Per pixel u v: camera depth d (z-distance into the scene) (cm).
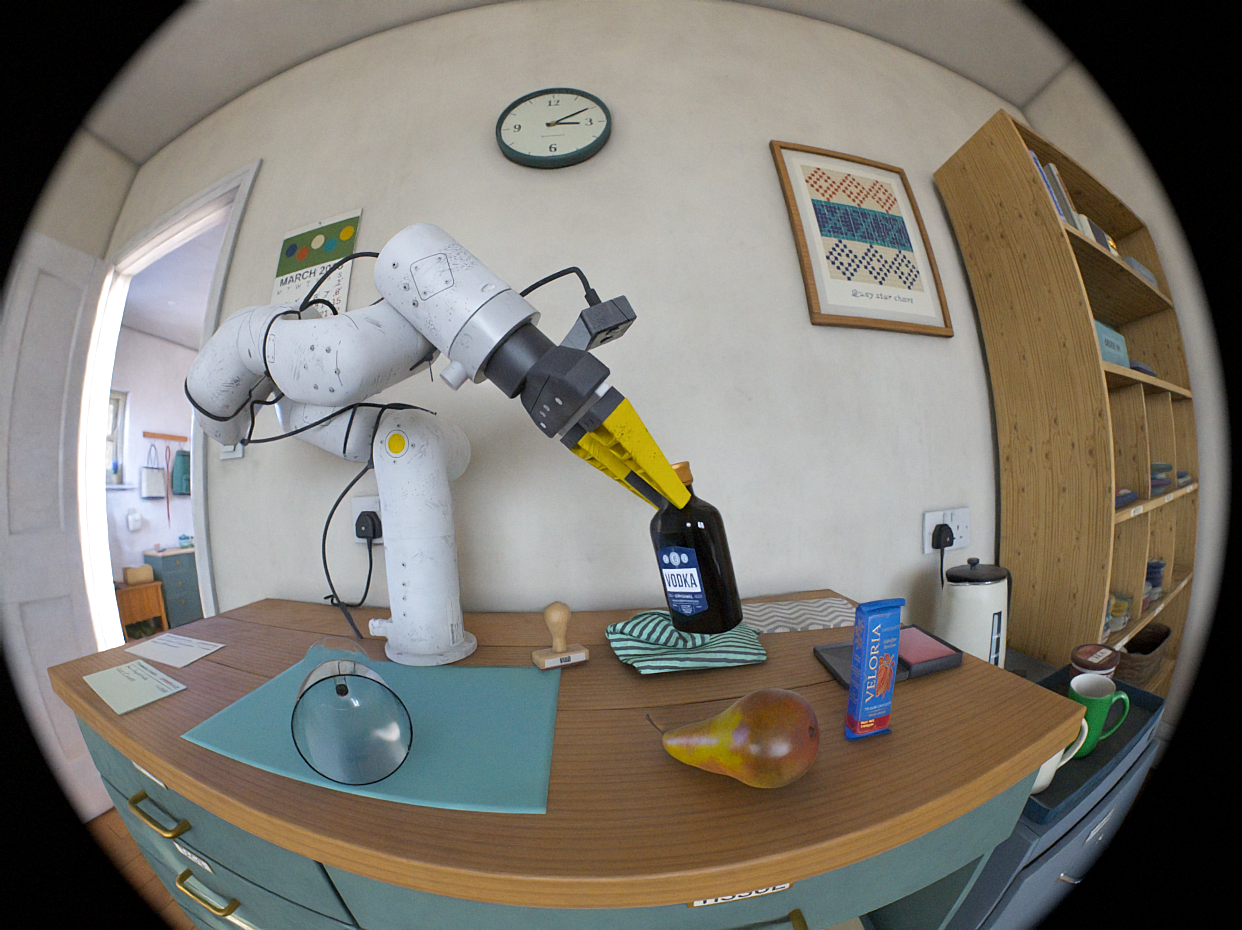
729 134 76.2
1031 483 61.2
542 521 74.1
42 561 51.2
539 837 19.9
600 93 76.7
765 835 18.3
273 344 29.3
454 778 25.5
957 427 74.1
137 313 191.3
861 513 73.7
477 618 67.6
